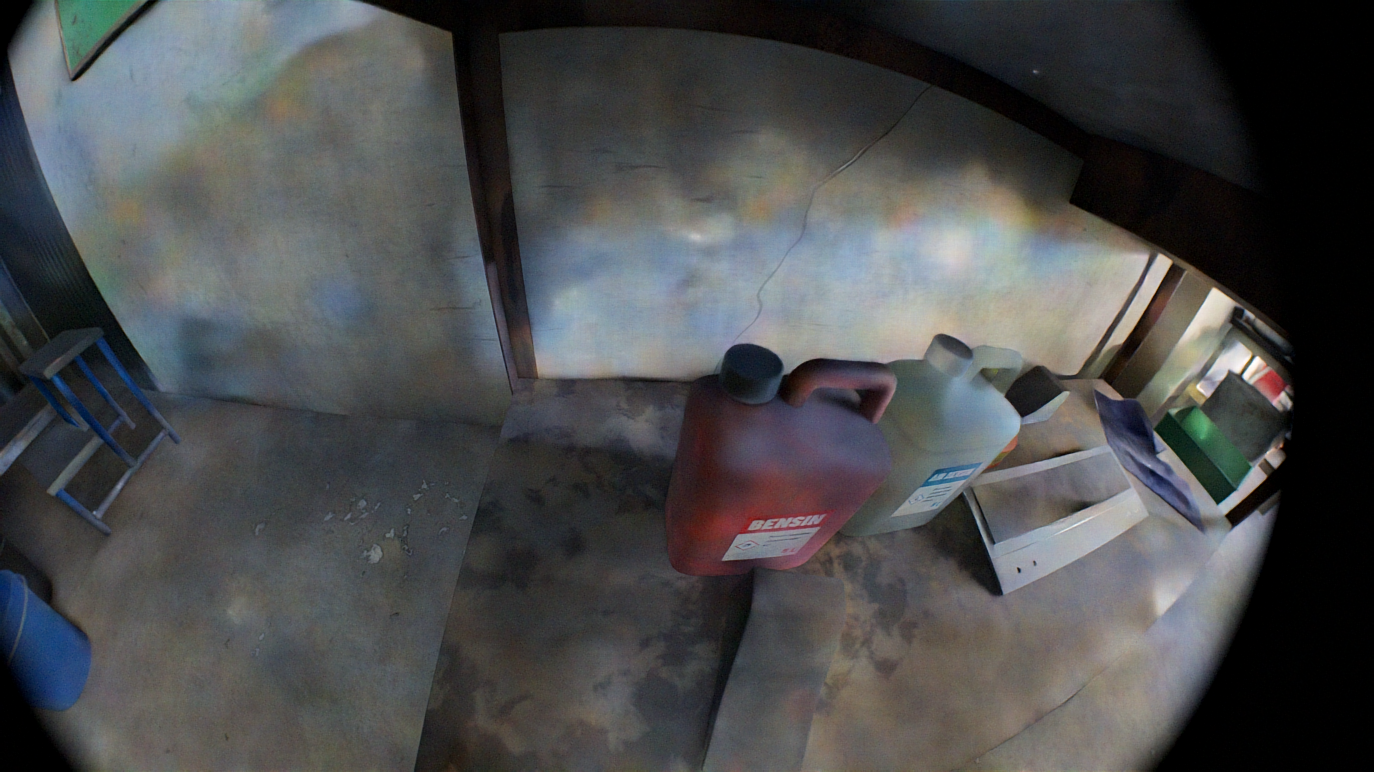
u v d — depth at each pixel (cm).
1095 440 46.9
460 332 67.0
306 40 33.0
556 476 50.7
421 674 41.0
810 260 55.8
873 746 20.8
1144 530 27.0
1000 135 37.3
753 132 44.0
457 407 80.3
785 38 32.6
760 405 25.3
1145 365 58.0
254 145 41.7
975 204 45.6
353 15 32.1
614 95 41.9
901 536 40.0
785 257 55.8
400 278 59.6
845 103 39.8
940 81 32.0
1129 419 47.4
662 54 38.3
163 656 28.5
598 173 48.8
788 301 61.0
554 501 47.4
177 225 48.4
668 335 66.5
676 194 50.5
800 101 40.5
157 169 39.8
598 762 23.0
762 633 26.7
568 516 45.6
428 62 38.0
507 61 38.8
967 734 18.4
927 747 18.9
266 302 62.2
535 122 44.2
